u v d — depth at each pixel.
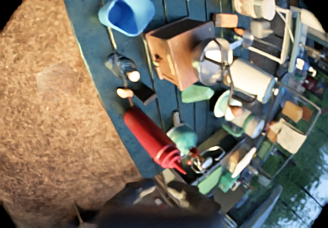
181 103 0.514
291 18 0.659
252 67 0.493
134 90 0.387
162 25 0.325
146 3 0.200
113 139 1.397
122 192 0.129
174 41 0.270
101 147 1.361
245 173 2.263
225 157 0.796
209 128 0.722
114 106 0.378
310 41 5.341
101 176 1.559
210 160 0.479
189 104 0.541
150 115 0.464
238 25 0.467
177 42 0.275
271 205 5.169
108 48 0.293
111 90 0.351
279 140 1.169
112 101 0.368
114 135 1.380
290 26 0.697
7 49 0.523
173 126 0.555
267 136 1.581
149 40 0.322
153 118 0.478
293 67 0.783
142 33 0.317
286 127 1.047
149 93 0.370
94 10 0.230
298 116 0.938
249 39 0.480
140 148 0.517
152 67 0.380
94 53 0.282
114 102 0.372
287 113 1.031
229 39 0.481
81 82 0.965
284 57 0.871
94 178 1.513
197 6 0.343
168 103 0.480
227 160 0.864
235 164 0.838
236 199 1.125
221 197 1.169
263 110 3.715
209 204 0.112
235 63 0.527
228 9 0.401
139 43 0.326
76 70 0.900
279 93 1.074
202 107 0.596
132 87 0.379
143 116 0.382
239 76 0.517
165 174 1.213
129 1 0.214
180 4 0.317
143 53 0.345
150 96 0.363
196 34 0.287
